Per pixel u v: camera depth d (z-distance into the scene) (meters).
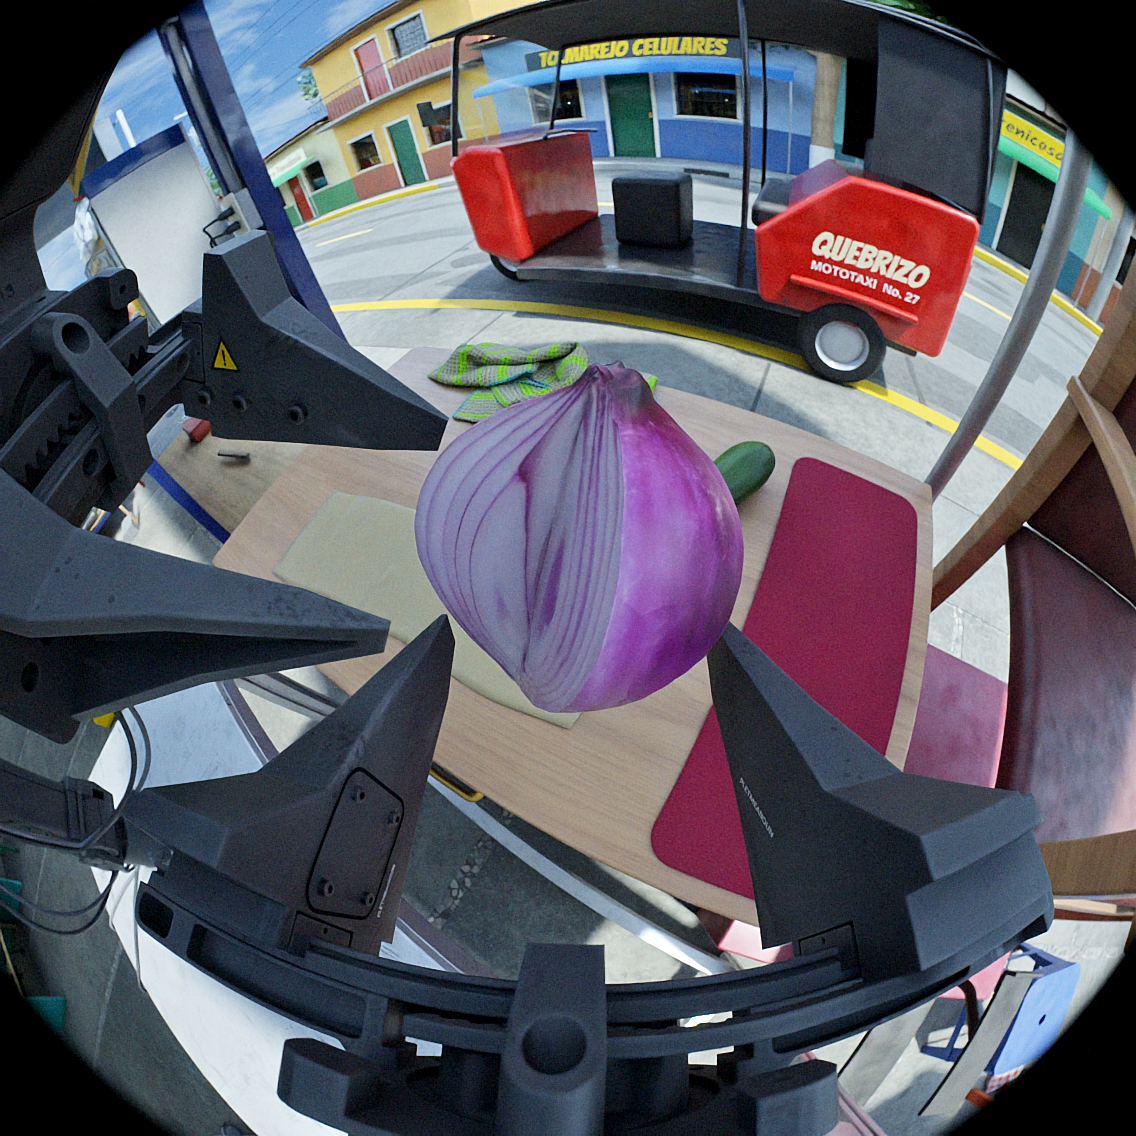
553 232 1.903
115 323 0.053
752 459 0.379
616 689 0.070
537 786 0.313
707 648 0.079
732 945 0.525
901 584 0.340
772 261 1.248
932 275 0.895
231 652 0.062
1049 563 0.315
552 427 0.080
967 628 0.942
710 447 0.462
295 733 1.112
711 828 0.274
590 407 0.075
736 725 0.085
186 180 0.381
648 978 0.683
